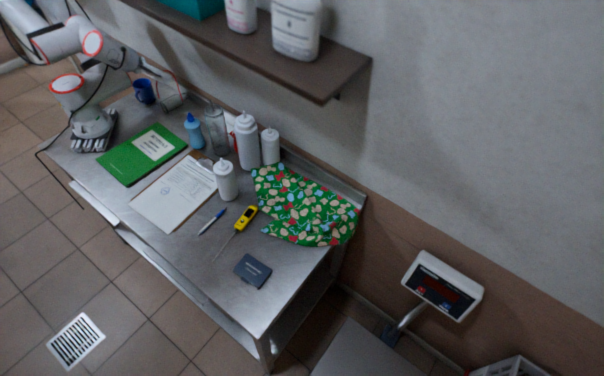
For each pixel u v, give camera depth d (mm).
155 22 1373
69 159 1329
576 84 622
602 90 603
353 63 827
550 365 1202
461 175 914
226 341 1737
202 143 1379
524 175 800
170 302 1842
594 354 1033
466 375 1563
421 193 1052
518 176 811
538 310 1062
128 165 1312
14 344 1683
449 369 1708
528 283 1015
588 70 597
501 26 637
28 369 1621
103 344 1702
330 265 1840
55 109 2711
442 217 1063
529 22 606
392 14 750
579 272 878
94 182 1268
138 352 1687
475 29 667
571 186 748
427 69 782
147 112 1512
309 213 1214
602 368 1050
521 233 913
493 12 630
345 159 1178
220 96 1426
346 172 1221
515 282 1046
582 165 705
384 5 749
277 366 1679
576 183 737
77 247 2009
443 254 1177
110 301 1830
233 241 1148
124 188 1258
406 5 719
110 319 1775
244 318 998
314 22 741
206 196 1249
